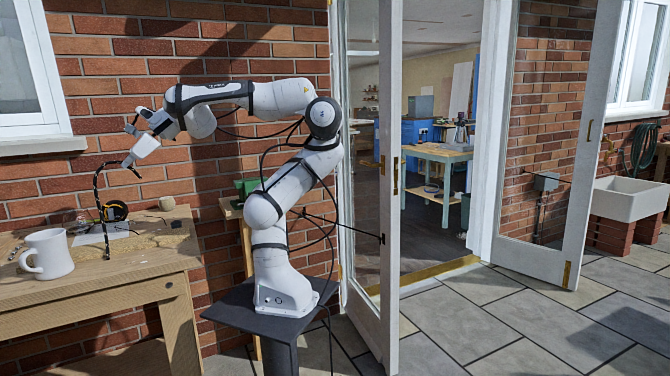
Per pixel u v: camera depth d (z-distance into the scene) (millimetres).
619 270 2471
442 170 5389
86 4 1267
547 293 2229
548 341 1806
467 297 2222
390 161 1322
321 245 1942
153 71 1405
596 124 1959
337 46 1727
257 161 1680
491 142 2441
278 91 960
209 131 1032
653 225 2798
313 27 1658
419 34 6364
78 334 1494
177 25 1407
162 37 1396
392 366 1600
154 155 1473
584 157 2034
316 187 1849
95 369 1441
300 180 987
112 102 1367
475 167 2718
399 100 1294
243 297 1148
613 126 2995
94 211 1420
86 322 1497
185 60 1447
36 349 1437
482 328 1925
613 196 2624
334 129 933
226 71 1527
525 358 1699
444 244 3010
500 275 2469
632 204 2536
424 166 5768
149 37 1377
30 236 918
